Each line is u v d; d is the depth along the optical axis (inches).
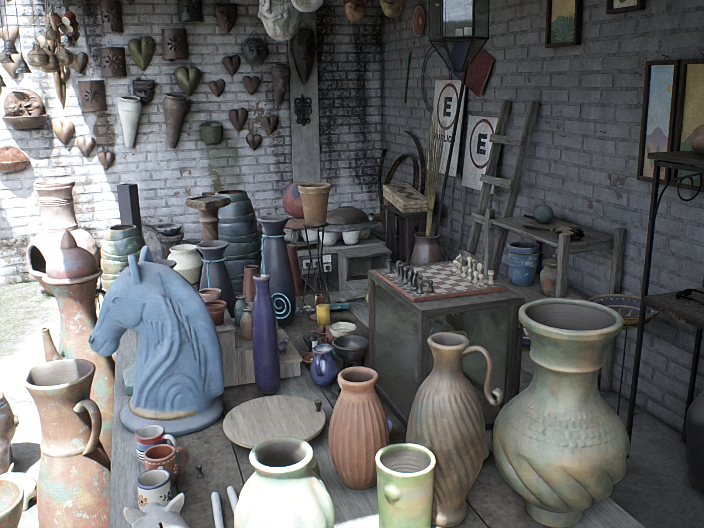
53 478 84.55
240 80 254.68
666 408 135.42
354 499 62.04
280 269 104.64
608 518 58.14
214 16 244.55
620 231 141.40
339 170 276.63
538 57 166.39
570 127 156.92
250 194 266.99
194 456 69.81
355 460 61.30
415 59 237.98
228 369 85.66
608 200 146.59
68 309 109.79
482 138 194.72
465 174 204.87
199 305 74.10
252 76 255.78
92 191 247.18
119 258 191.11
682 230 126.80
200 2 241.25
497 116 188.32
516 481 55.41
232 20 246.01
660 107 127.85
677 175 125.66
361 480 62.64
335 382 86.99
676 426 132.88
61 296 108.72
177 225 237.60
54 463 84.49
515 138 170.32
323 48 261.88
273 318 81.53
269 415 74.67
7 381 162.51
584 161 153.29
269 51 255.50
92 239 232.96
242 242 209.38
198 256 193.88
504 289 73.09
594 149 149.42
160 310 72.96
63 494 84.47
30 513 110.59
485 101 194.13
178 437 73.71
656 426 135.26
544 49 163.49
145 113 246.63
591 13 145.34
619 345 147.89
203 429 75.41
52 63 162.08
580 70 151.06
